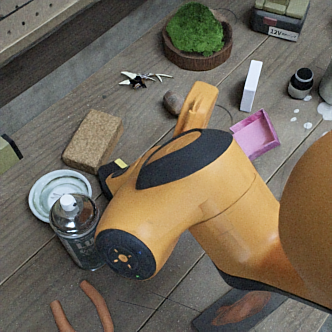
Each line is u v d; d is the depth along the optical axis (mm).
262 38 912
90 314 636
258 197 427
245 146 747
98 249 440
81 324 629
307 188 218
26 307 640
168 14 942
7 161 736
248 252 429
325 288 231
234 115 816
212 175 403
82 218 540
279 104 830
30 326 628
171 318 634
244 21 935
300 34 919
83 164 724
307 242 218
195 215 414
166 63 875
